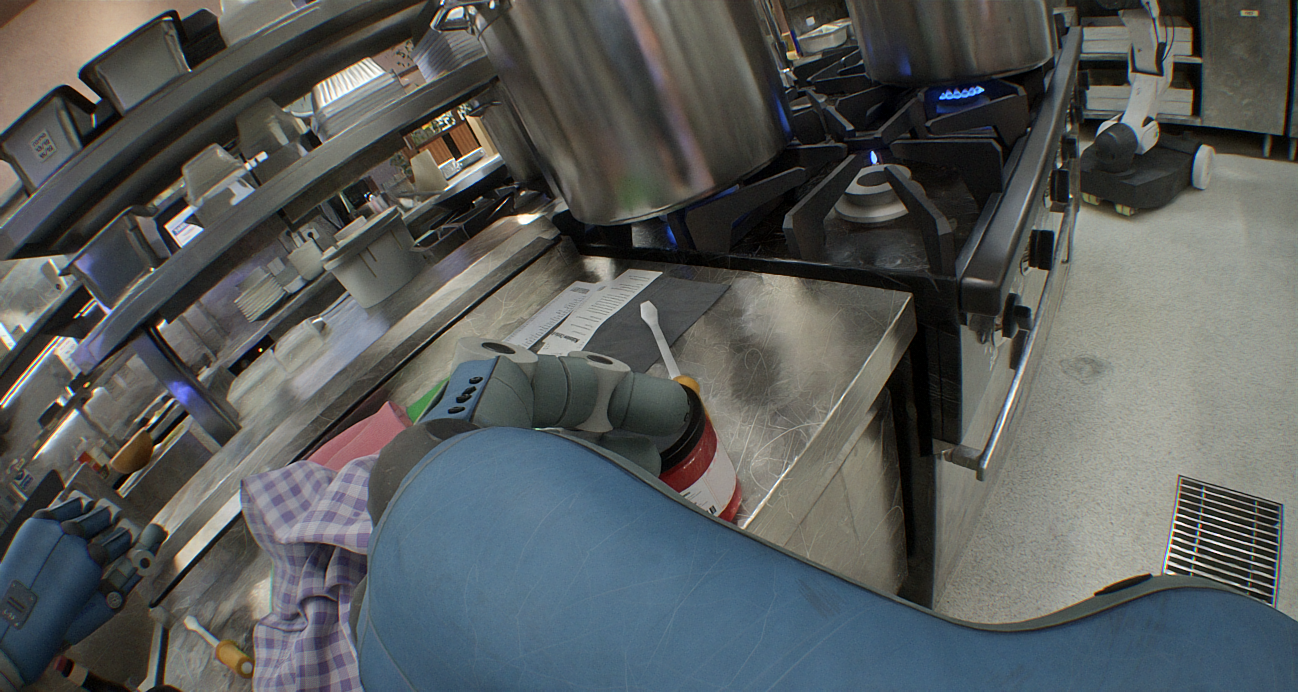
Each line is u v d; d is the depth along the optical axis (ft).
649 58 1.525
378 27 2.513
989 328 1.514
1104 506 2.871
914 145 1.613
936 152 1.568
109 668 1.268
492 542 0.182
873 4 1.959
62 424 5.215
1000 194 1.478
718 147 1.740
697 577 0.167
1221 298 3.437
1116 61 6.643
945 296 1.215
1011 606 2.729
